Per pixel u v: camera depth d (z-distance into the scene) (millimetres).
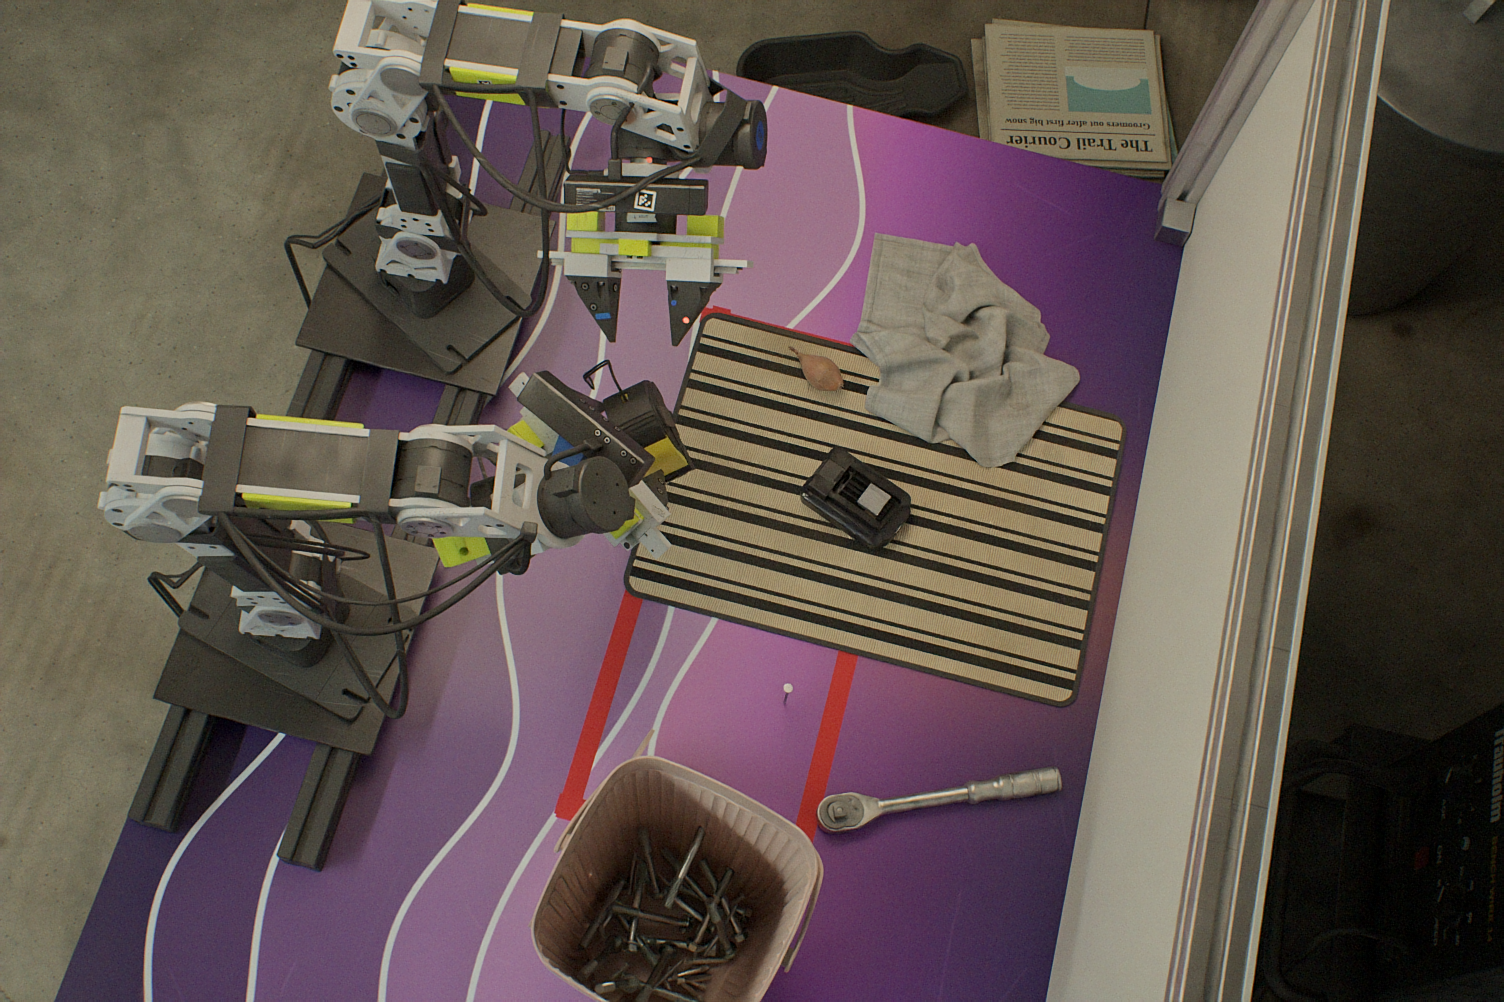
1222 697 1208
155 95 2901
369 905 1720
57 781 2475
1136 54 3022
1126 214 2082
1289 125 1664
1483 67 2375
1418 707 2671
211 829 1736
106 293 2761
